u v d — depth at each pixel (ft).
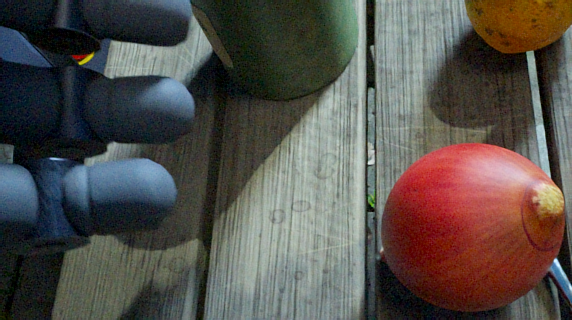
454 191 0.796
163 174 0.384
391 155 1.107
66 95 0.396
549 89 1.087
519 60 1.124
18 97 0.373
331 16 1.087
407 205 0.834
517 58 1.126
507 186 0.779
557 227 0.779
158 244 1.149
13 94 0.372
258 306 1.050
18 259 4.168
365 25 1.283
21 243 0.357
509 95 1.099
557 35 1.036
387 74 1.181
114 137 0.407
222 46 1.108
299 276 1.054
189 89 1.287
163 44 0.407
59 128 0.391
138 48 1.372
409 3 1.239
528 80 1.107
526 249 0.774
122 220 0.373
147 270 1.132
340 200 1.095
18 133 0.380
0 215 0.341
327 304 1.022
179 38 0.412
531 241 0.772
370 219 3.646
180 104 0.407
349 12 1.156
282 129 1.188
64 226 0.363
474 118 1.097
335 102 1.184
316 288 1.038
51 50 0.417
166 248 1.141
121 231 0.380
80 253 1.183
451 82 1.139
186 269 1.113
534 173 0.791
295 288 1.047
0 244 0.349
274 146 1.176
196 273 1.118
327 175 1.122
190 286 1.101
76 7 0.388
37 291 4.005
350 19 1.167
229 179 1.170
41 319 3.910
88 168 0.380
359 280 1.029
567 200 0.997
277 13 1.004
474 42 1.163
